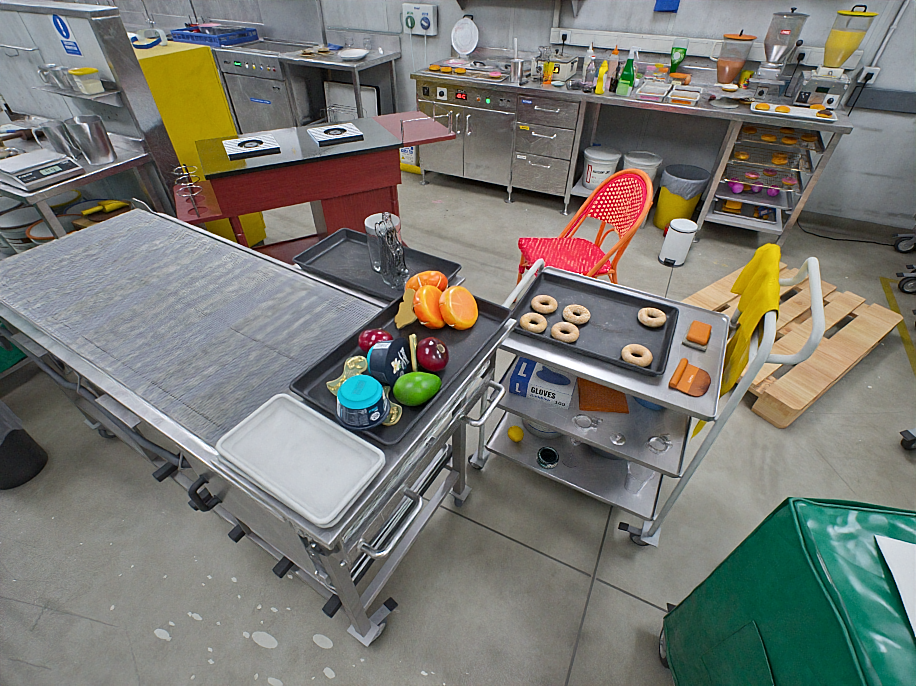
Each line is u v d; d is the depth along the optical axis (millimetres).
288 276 1507
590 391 1645
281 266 1494
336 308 1464
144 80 2201
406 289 1116
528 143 3498
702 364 1363
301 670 1399
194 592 1562
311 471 779
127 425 1184
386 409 859
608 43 3426
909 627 671
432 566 1633
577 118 3287
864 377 2359
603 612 1526
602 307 1566
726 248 3338
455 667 1407
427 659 1422
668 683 1381
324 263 1547
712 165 3650
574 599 1555
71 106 2397
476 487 1869
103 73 2134
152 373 1126
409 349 966
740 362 1264
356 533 1349
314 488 755
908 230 3343
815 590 741
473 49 3791
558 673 1398
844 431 2098
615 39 3392
